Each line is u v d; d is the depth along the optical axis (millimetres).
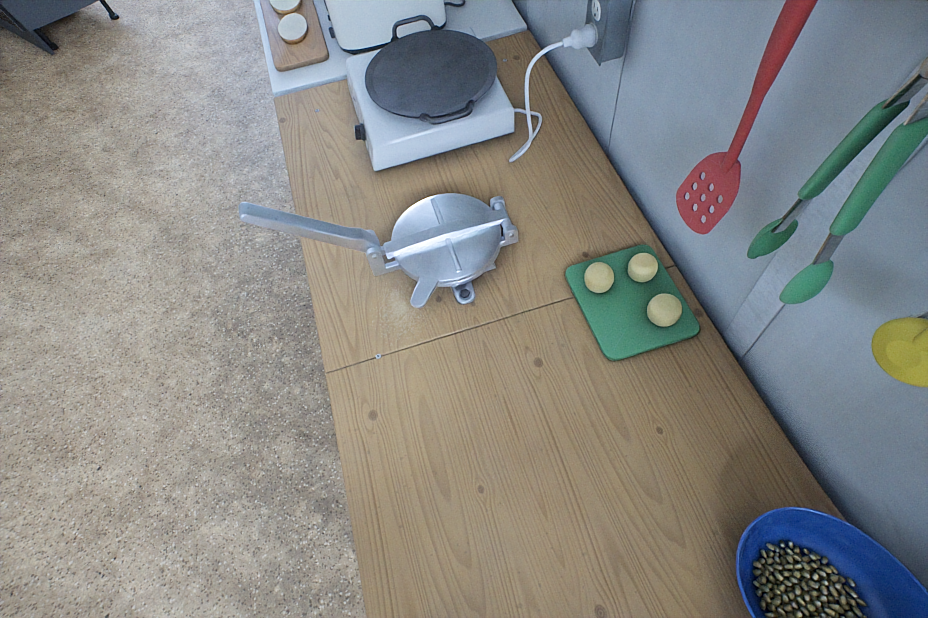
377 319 947
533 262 981
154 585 1601
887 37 518
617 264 951
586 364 871
